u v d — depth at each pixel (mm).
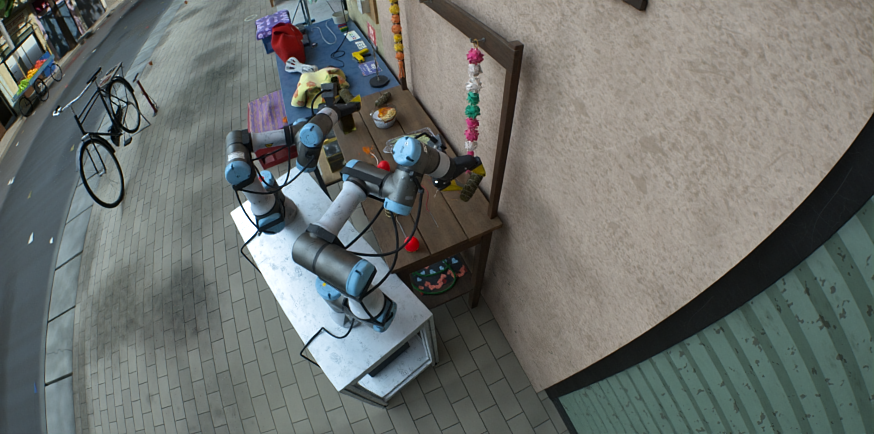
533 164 875
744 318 445
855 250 207
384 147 1356
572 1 499
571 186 752
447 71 1147
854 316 212
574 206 769
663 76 404
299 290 1083
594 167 649
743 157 324
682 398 648
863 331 194
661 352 709
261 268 1131
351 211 750
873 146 146
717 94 329
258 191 942
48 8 5788
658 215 523
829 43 148
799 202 255
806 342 302
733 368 477
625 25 424
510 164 997
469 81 809
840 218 217
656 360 723
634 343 763
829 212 233
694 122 385
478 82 812
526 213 1019
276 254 1161
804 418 292
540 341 1271
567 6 517
